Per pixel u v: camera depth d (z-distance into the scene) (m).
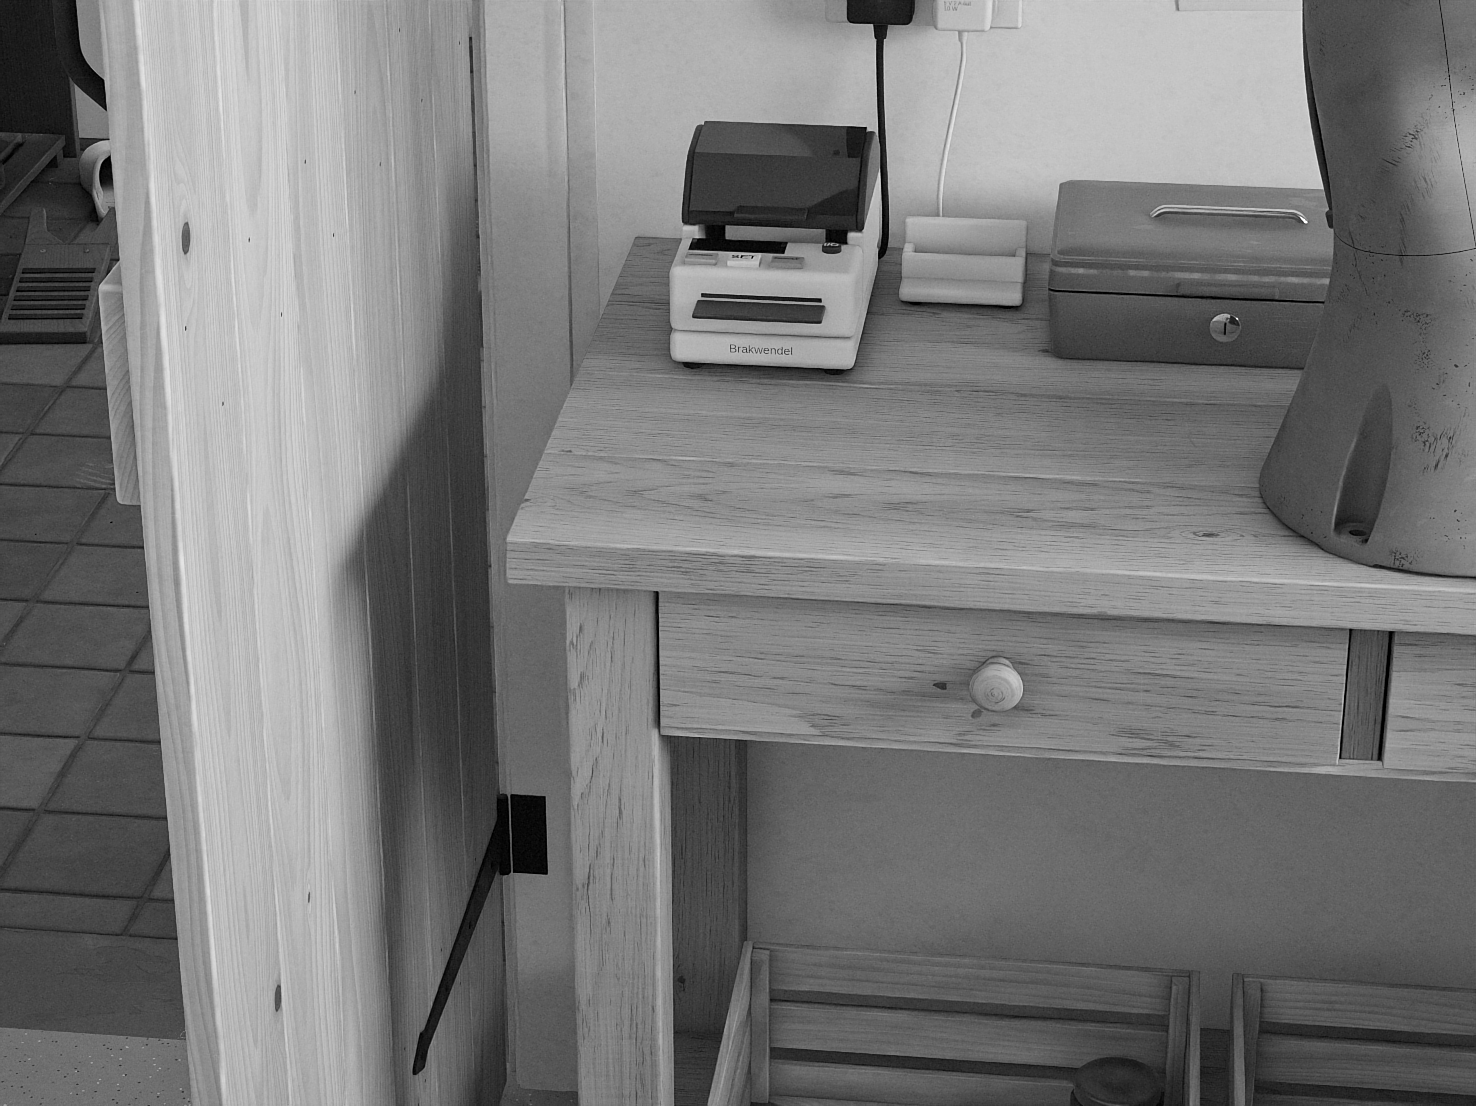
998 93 2.552
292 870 2.145
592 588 2.195
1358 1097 2.767
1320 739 2.172
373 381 2.303
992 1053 2.712
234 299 1.937
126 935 3.222
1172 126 2.546
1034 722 2.193
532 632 2.791
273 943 2.106
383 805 2.406
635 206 2.627
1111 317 2.383
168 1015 3.095
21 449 4.235
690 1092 2.776
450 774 2.646
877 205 2.507
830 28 2.546
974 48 2.539
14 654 3.737
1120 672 2.169
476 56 2.608
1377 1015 2.652
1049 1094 2.722
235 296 1.937
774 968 2.703
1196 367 2.393
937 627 2.172
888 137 2.577
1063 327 2.392
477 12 2.592
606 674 2.221
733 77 2.572
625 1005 2.331
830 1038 2.725
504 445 2.721
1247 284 2.359
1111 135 2.555
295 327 2.080
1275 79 2.520
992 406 2.331
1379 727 2.179
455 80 2.525
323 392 2.161
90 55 5.245
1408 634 2.133
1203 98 2.533
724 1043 2.574
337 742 2.252
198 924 1.958
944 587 2.119
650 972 2.317
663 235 2.634
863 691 2.198
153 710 3.620
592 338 2.446
